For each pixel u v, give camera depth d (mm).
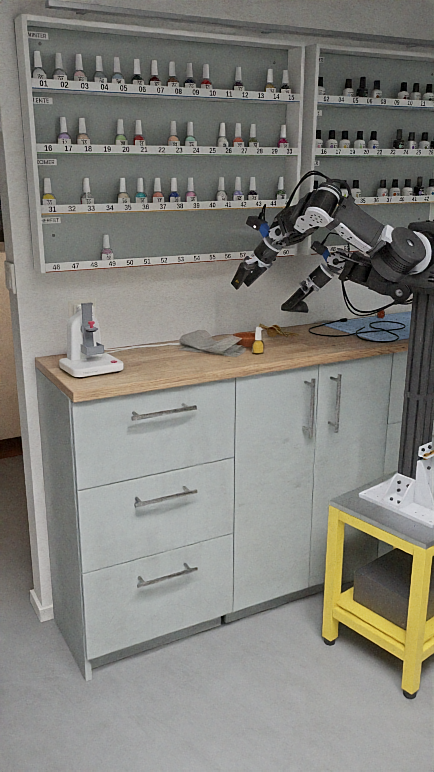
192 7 1954
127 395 1779
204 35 1911
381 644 1951
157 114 1979
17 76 1790
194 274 2173
